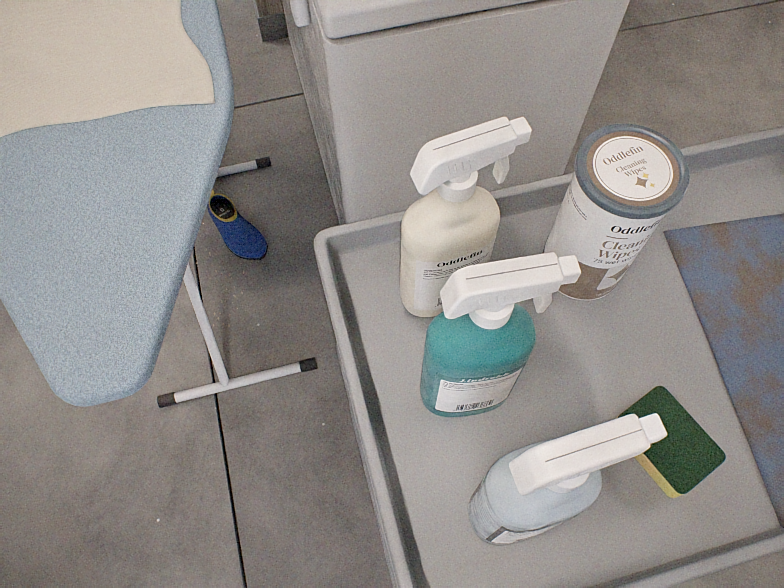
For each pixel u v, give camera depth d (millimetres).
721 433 677
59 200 737
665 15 2113
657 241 781
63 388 638
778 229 784
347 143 1179
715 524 636
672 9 2126
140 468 1467
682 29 2085
